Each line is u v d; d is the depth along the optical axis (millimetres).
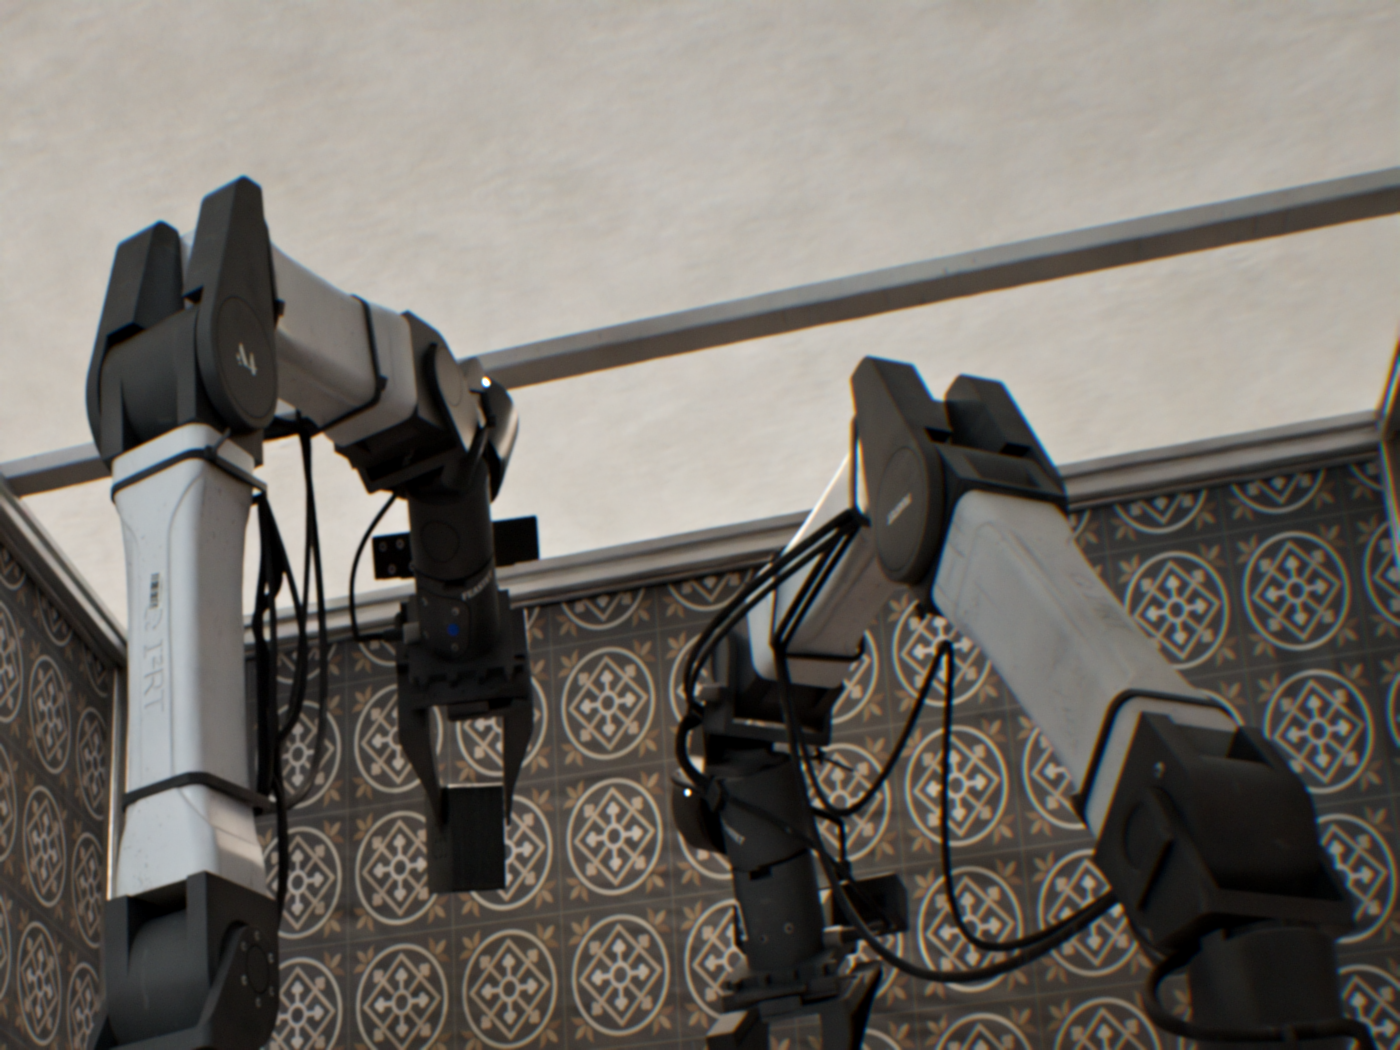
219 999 942
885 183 3124
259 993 970
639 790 2003
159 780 995
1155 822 818
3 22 2847
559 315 3440
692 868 1962
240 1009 955
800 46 2870
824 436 3745
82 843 2120
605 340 1762
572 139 3055
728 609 1182
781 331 1739
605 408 3679
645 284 3362
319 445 3794
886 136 3030
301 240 3273
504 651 1350
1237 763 828
